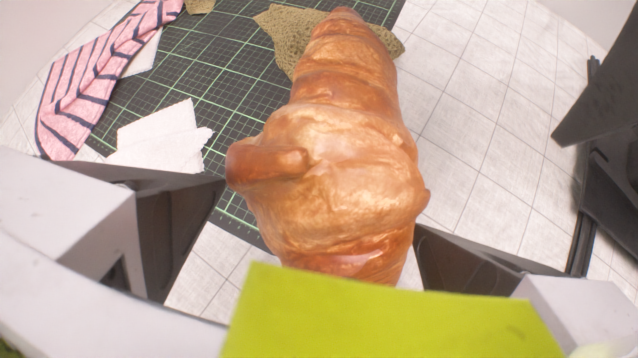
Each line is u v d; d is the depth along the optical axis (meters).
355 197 0.078
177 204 0.064
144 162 0.262
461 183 0.266
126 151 0.265
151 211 0.050
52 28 0.343
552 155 0.278
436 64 0.329
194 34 0.356
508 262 0.066
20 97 0.340
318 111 0.086
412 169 0.085
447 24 0.363
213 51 0.339
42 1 0.296
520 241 0.241
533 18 0.388
